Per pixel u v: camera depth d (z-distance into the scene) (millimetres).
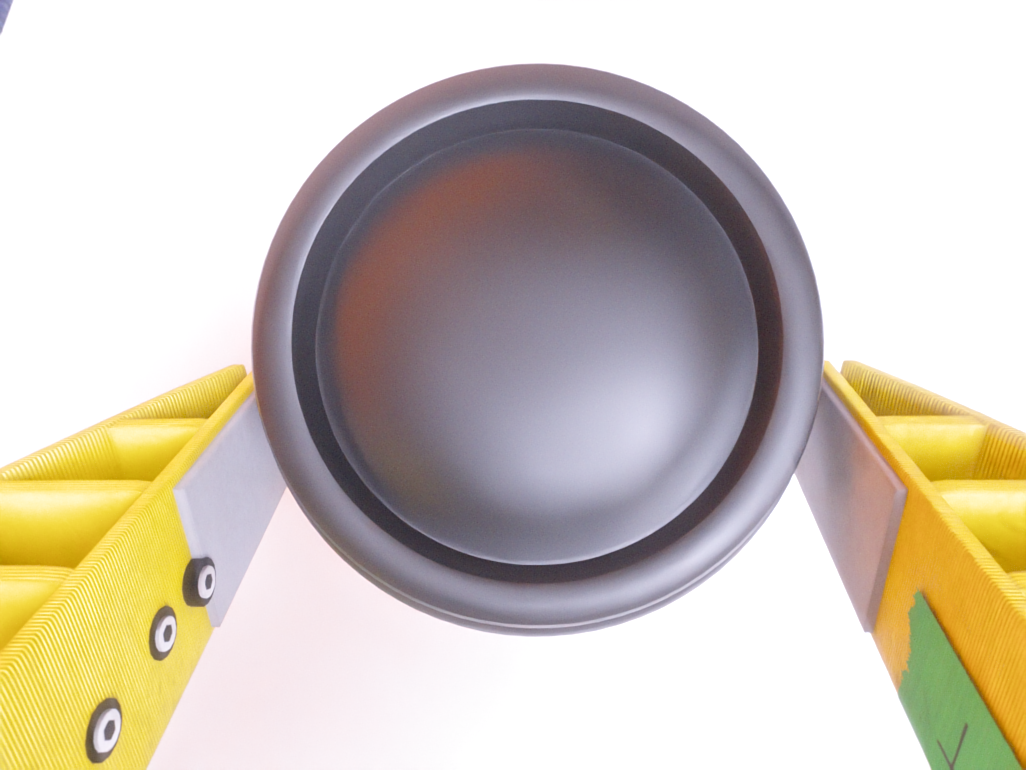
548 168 85
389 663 183
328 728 182
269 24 204
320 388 84
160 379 193
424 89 84
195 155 200
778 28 200
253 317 82
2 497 73
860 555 79
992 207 192
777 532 184
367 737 181
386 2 204
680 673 181
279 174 199
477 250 82
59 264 198
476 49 201
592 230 83
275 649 185
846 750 178
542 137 87
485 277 82
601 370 80
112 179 200
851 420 83
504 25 202
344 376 83
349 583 186
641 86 84
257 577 187
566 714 181
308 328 84
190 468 77
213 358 194
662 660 182
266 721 183
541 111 85
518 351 80
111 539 65
